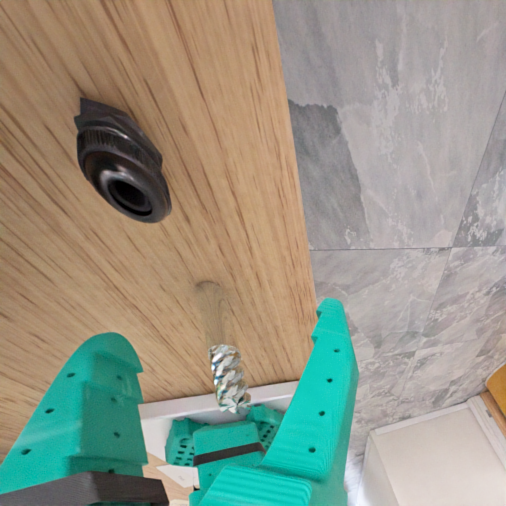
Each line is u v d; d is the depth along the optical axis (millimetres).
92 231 111
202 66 89
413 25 543
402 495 2222
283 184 120
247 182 115
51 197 100
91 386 65
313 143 621
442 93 639
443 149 733
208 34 85
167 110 93
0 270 112
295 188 123
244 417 234
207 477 168
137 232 116
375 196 762
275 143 108
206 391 212
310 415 62
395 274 1020
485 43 603
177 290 140
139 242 119
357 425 2193
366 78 573
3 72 80
